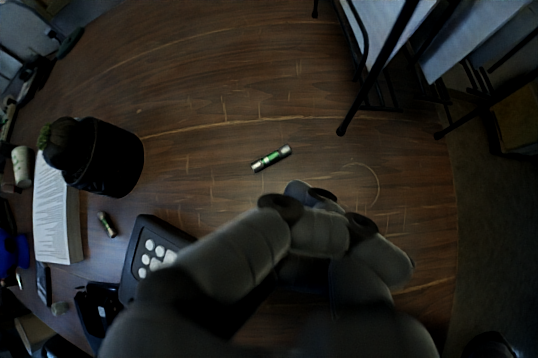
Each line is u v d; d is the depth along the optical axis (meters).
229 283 0.053
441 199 0.230
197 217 0.249
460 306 0.868
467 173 0.969
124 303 0.210
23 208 0.290
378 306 0.063
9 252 0.197
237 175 0.252
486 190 0.942
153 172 0.261
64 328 0.241
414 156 0.240
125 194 0.256
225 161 0.255
